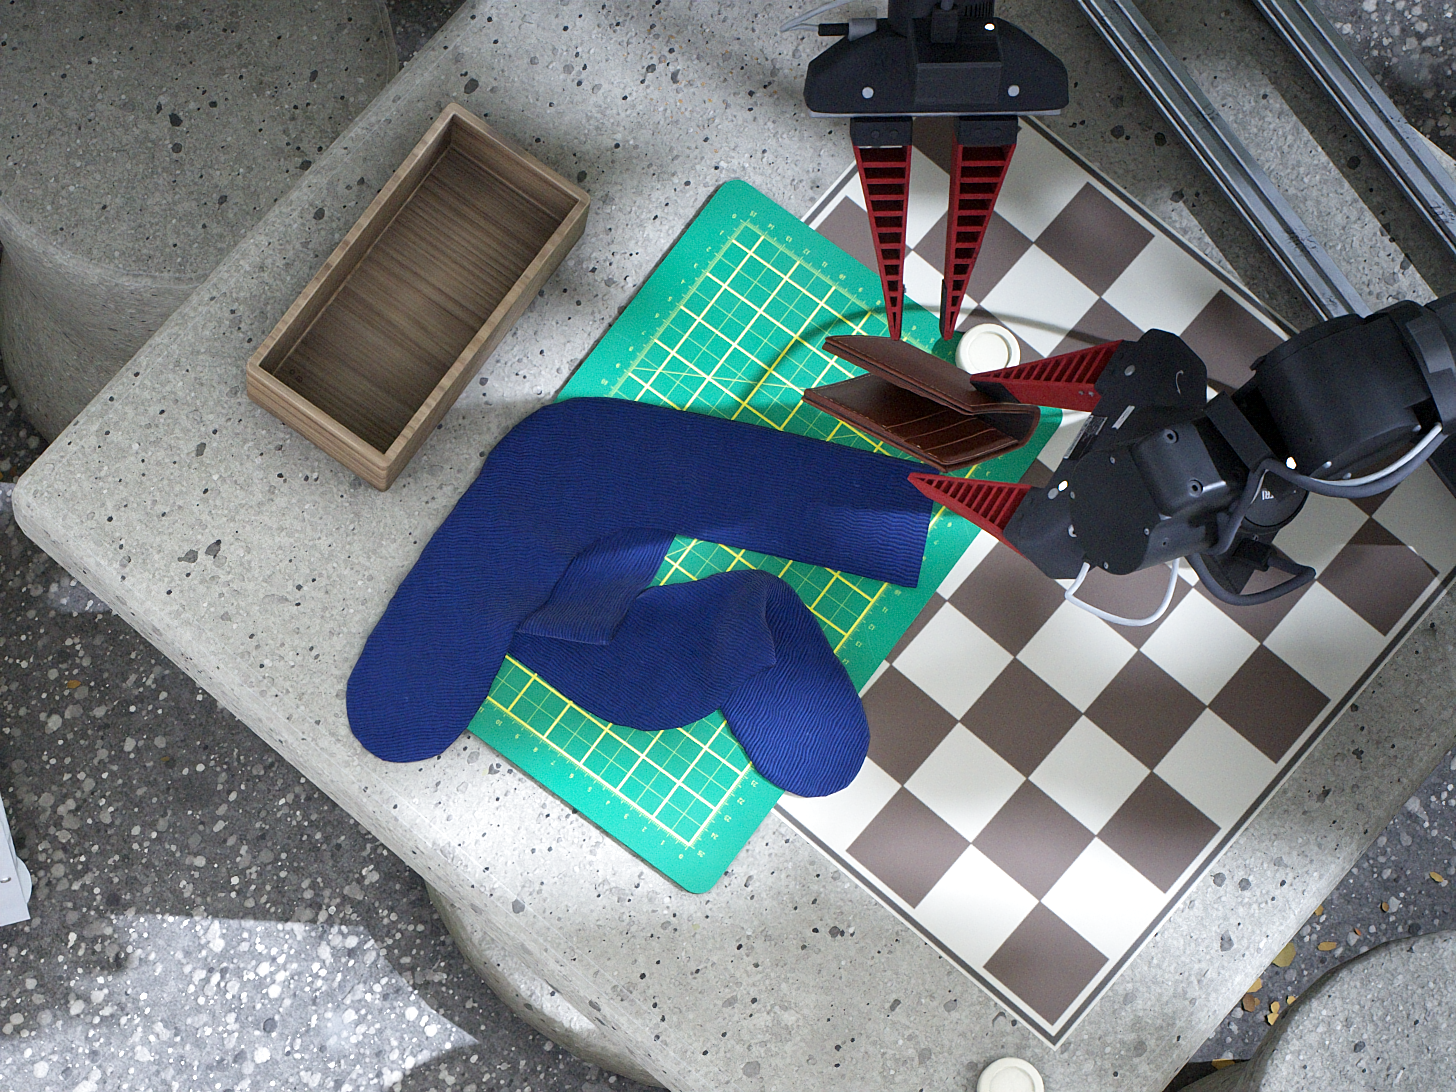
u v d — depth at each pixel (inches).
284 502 82.79
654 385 83.23
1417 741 81.88
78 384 108.25
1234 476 65.24
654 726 81.62
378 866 111.18
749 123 84.55
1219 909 81.14
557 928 80.99
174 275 96.40
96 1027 110.21
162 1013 110.30
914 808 81.52
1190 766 81.73
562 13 85.04
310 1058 110.07
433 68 84.77
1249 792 81.63
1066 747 81.80
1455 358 63.95
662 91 84.69
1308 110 84.68
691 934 80.98
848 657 82.06
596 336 83.57
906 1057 80.49
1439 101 115.98
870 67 71.56
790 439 82.88
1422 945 93.18
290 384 83.11
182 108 97.19
